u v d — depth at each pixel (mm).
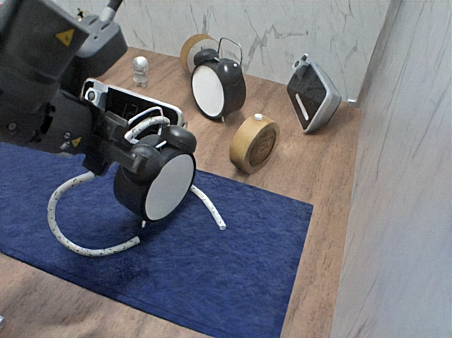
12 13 222
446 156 266
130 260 506
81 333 426
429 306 219
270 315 476
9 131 264
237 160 637
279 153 736
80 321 436
